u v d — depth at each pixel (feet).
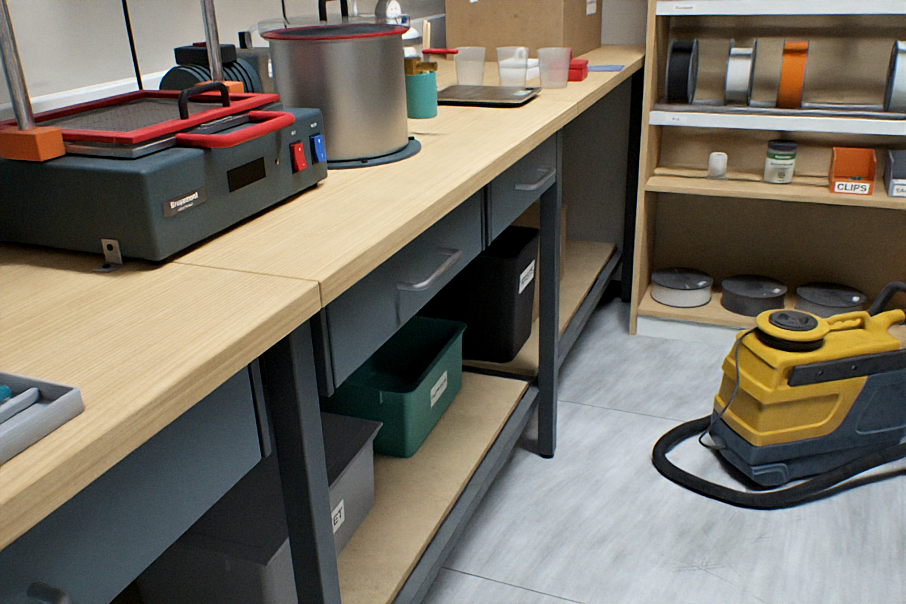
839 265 8.718
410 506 5.149
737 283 8.751
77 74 4.493
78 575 1.993
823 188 7.882
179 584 4.235
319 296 2.715
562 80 6.491
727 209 8.938
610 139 9.213
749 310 8.475
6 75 2.784
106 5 4.622
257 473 4.529
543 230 6.035
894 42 7.456
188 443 2.323
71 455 1.801
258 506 4.257
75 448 1.817
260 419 2.652
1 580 1.785
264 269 2.815
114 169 2.750
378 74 4.051
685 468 6.627
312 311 2.682
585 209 9.639
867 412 6.283
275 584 4.045
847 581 5.411
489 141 4.569
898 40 7.742
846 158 8.159
